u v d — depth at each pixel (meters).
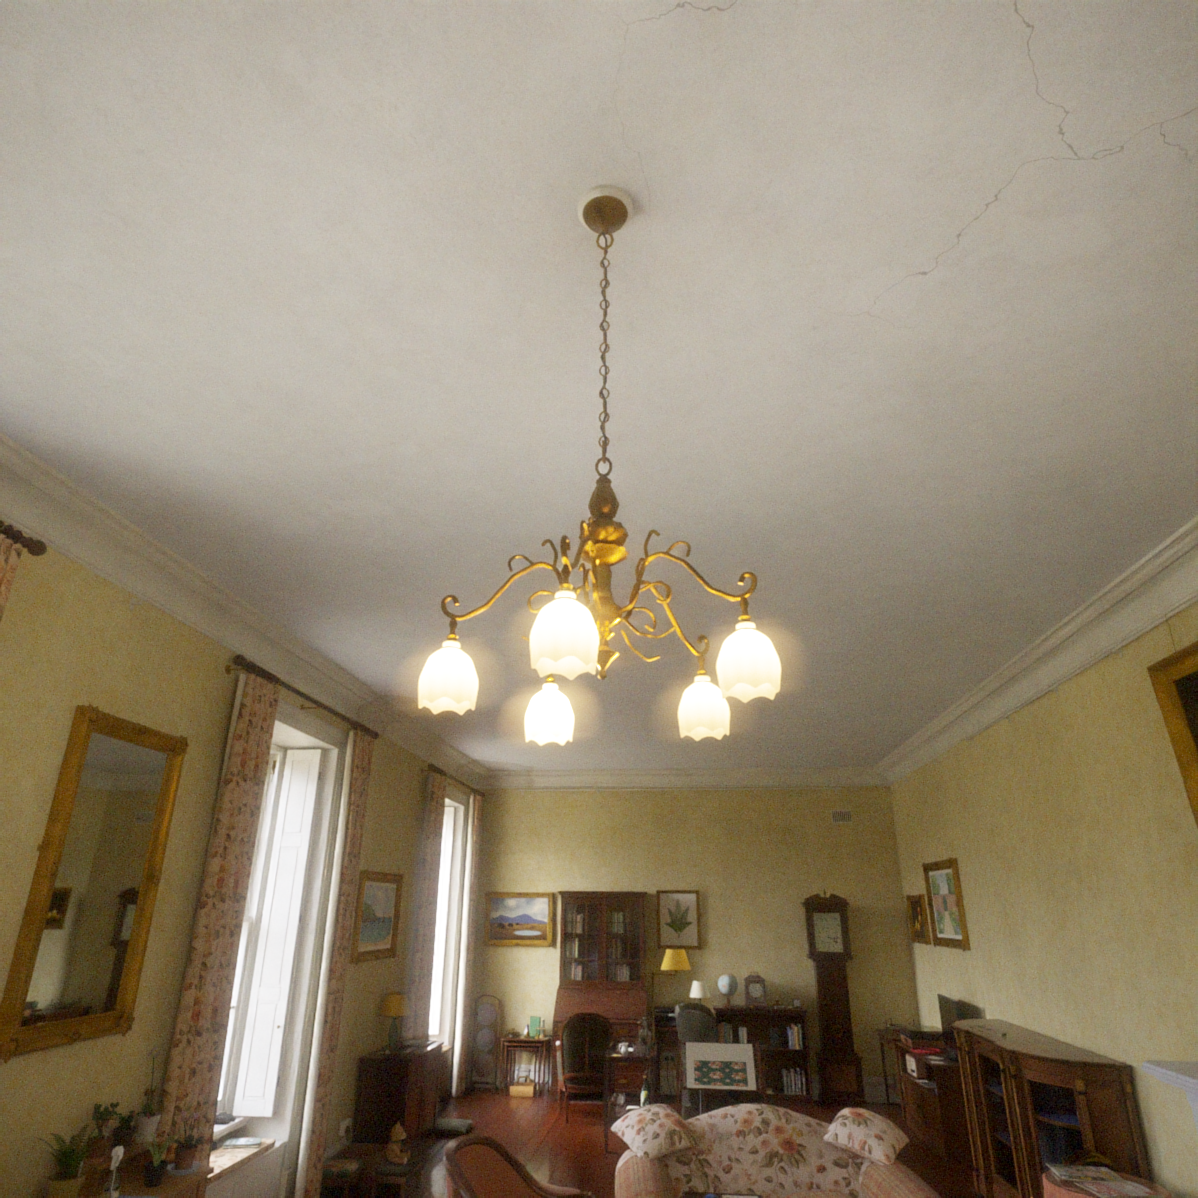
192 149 1.848
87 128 1.800
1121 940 4.612
